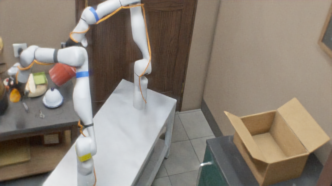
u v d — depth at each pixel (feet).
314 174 6.968
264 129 7.463
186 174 10.432
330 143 7.091
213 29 10.877
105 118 8.997
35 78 9.190
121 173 7.936
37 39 9.325
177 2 10.048
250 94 9.470
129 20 9.908
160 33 10.423
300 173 6.826
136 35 8.647
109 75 10.604
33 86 9.108
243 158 7.029
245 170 6.834
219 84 10.964
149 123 9.051
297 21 7.609
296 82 7.809
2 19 8.803
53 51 7.025
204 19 10.597
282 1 7.984
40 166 9.459
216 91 11.183
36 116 8.791
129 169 8.032
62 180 7.650
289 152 7.051
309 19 7.290
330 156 4.806
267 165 6.360
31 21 9.042
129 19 9.893
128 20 9.899
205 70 11.587
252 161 6.765
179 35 10.615
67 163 7.956
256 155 6.212
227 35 10.264
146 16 10.008
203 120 12.009
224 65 10.577
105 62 10.341
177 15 10.299
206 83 11.764
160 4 9.916
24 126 8.537
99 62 10.280
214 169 7.077
